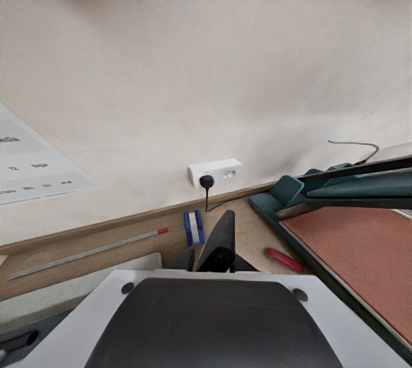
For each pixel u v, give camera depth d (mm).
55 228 382
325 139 447
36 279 343
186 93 207
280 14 168
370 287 252
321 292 64
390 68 290
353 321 51
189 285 52
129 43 149
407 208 156
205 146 307
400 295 242
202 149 311
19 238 368
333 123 388
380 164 246
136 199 390
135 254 392
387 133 564
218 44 172
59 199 300
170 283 53
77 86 164
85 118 192
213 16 152
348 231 348
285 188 460
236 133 304
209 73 195
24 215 306
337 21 192
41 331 207
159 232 441
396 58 274
